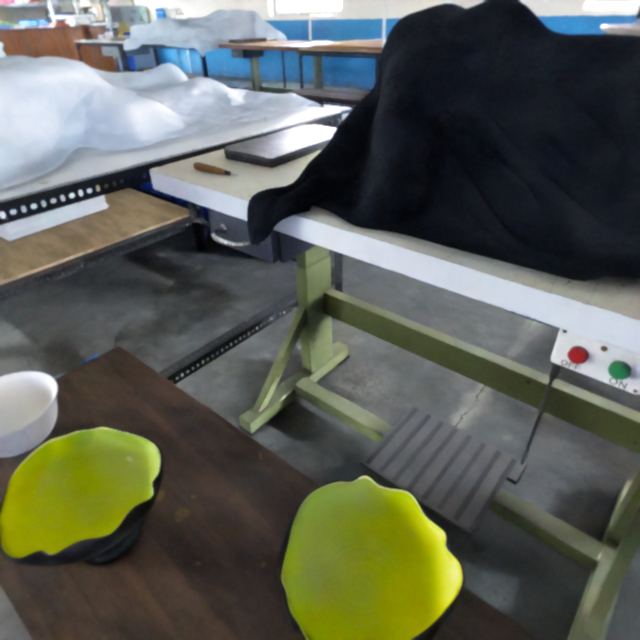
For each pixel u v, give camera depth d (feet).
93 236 6.857
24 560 1.549
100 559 1.882
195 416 2.581
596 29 16.077
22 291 5.949
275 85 24.812
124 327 5.994
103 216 7.529
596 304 1.640
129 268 7.385
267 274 7.090
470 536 3.516
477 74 2.158
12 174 3.085
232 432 2.475
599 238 1.857
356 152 2.581
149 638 1.670
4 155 3.088
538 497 3.776
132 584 1.829
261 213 2.469
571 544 3.210
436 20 2.325
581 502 3.728
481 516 3.310
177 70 5.399
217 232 2.925
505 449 4.191
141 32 17.739
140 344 5.676
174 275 7.146
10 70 3.196
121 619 1.725
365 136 2.577
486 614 1.705
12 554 1.601
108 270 7.347
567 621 3.017
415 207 2.274
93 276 7.191
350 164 2.600
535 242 1.985
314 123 4.620
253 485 2.196
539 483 3.886
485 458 3.741
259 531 2.001
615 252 1.814
